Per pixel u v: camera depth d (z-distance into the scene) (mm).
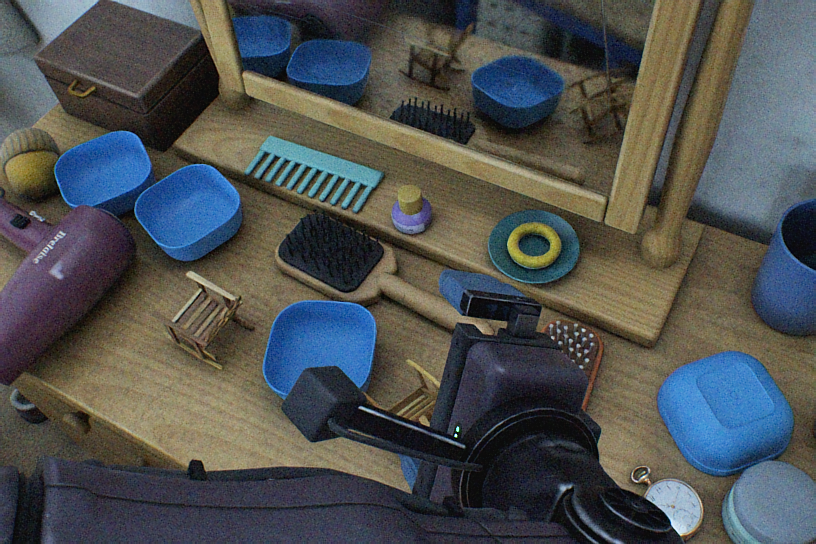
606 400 709
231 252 838
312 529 219
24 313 727
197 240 793
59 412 1050
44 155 882
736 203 803
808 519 586
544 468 319
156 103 892
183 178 860
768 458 658
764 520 588
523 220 793
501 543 261
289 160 874
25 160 868
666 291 745
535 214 794
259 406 731
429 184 844
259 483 235
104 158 908
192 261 835
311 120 913
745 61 674
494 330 742
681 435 669
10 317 723
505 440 345
